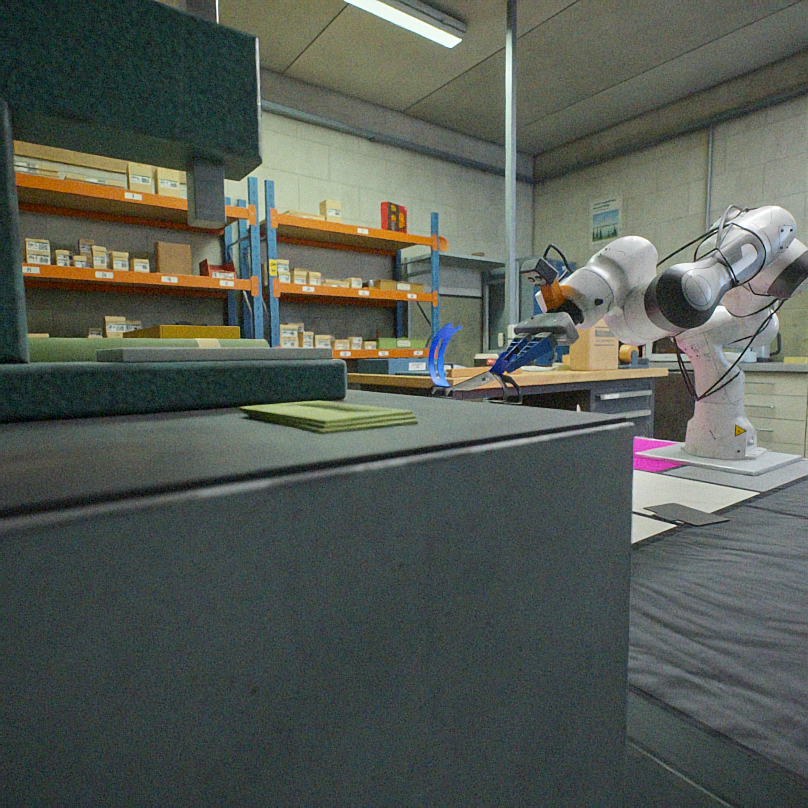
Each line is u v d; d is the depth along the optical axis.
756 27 3.115
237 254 3.480
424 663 0.227
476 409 0.363
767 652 0.501
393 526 0.212
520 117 4.275
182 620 0.165
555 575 0.279
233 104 0.421
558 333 0.805
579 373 2.222
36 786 0.145
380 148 4.084
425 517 0.222
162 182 2.760
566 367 2.526
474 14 2.966
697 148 3.920
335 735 0.202
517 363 0.810
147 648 0.160
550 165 4.975
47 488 0.158
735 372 1.321
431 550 0.226
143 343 0.567
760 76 3.569
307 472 0.193
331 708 0.200
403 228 3.759
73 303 2.954
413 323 4.386
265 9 2.902
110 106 0.371
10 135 0.341
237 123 0.423
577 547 0.289
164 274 2.750
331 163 3.844
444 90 3.821
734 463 1.279
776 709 0.422
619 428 0.306
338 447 0.222
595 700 0.310
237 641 0.177
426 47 3.281
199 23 0.402
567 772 0.297
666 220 4.136
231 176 0.475
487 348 4.830
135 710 0.159
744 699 0.434
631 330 0.873
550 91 3.853
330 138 3.826
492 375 0.832
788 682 0.456
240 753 0.180
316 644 0.195
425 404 0.402
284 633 0.187
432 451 0.228
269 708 0.185
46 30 0.346
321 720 0.198
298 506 0.187
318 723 0.197
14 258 0.345
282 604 0.185
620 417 0.314
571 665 0.293
